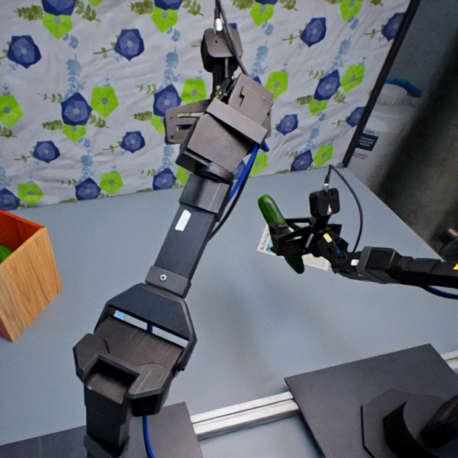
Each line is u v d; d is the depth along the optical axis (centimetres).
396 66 233.2
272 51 109.3
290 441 78.7
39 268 91.7
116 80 104.7
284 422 81.3
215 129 39.5
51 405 83.0
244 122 39.4
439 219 165.6
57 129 110.7
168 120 51.4
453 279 52.8
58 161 118.1
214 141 39.5
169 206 129.7
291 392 81.0
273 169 141.4
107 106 109.4
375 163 198.2
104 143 117.5
